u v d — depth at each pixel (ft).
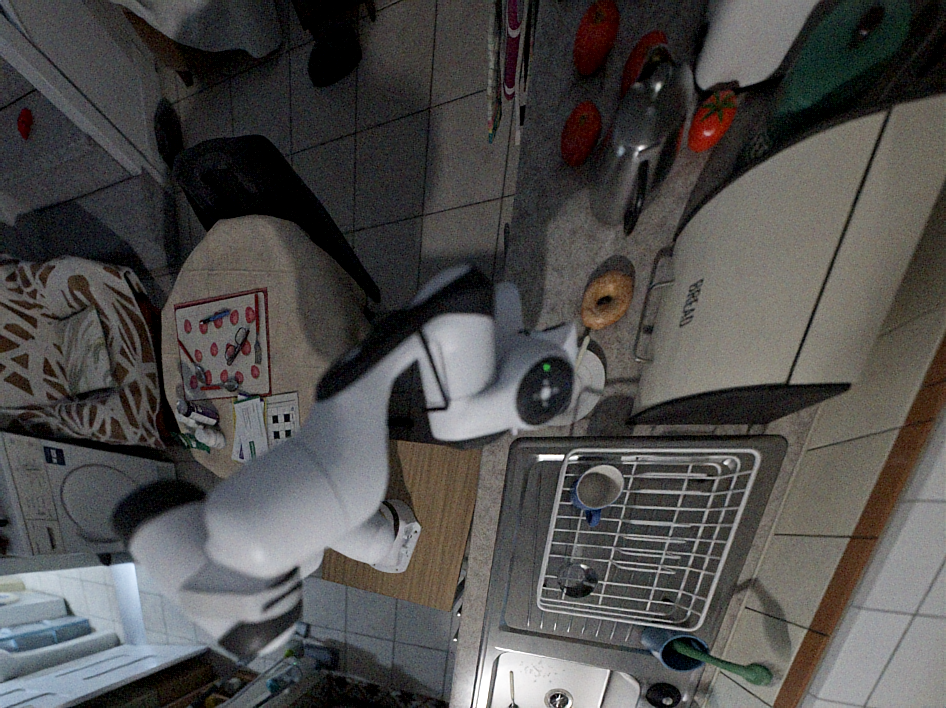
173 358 3.746
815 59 1.309
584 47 1.681
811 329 1.415
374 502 1.097
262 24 4.423
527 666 3.303
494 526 2.555
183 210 5.822
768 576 1.993
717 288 1.577
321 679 7.078
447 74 4.205
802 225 1.372
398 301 5.040
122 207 5.539
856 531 1.531
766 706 1.861
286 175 3.153
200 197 3.400
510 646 2.741
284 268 3.073
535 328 2.159
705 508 2.106
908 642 1.447
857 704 1.558
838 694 1.573
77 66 4.520
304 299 3.085
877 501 1.463
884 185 1.262
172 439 6.407
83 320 5.134
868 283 1.333
